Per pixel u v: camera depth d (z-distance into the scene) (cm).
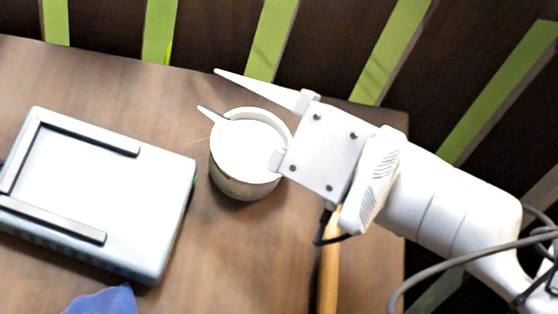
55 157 100.3
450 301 166.9
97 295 95.7
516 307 72.0
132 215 96.9
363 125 79.6
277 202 102.6
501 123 114.5
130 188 98.5
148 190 98.4
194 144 106.3
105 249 94.9
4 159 105.0
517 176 124.5
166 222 96.5
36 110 103.4
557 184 137.0
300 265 98.9
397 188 76.0
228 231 100.7
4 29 121.9
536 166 121.2
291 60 113.0
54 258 98.9
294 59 112.6
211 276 98.0
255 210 102.1
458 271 173.6
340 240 83.4
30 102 109.0
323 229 82.0
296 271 98.5
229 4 106.0
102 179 99.0
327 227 99.4
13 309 95.9
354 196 74.0
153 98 109.5
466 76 107.8
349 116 82.5
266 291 97.3
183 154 105.6
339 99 110.1
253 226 101.1
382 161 73.3
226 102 109.4
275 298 96.9
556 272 70.8
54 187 98.5
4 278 97.7
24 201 97.6
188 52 116.6
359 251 99.8
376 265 99.0
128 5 110.7
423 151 78.4
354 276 98.3
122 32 116.1
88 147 101.0
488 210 73.3
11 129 107.1
